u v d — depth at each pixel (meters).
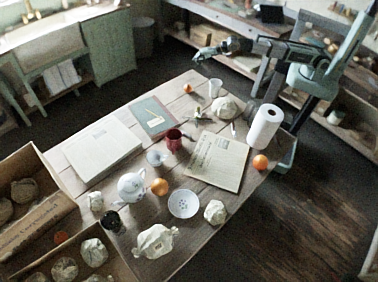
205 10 2.360
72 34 1.921
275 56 1.130
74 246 0.772
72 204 0.831
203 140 1.130
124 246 0.794
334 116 2.016
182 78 1.472
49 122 2.213
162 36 3.289
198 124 1.211
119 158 1.017
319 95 1.228
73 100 2.443
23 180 0.854
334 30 1.123
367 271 1.280
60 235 0.752
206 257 1.465
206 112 1.273
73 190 0.929
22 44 1.622
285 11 2.204
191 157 1.061
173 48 3.252
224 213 0.866
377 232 1.517
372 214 1.656
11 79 2.192
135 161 1.044
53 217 0.778
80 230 0.819
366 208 1.697
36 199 0.828
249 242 1.538
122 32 2.321
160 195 0.901
